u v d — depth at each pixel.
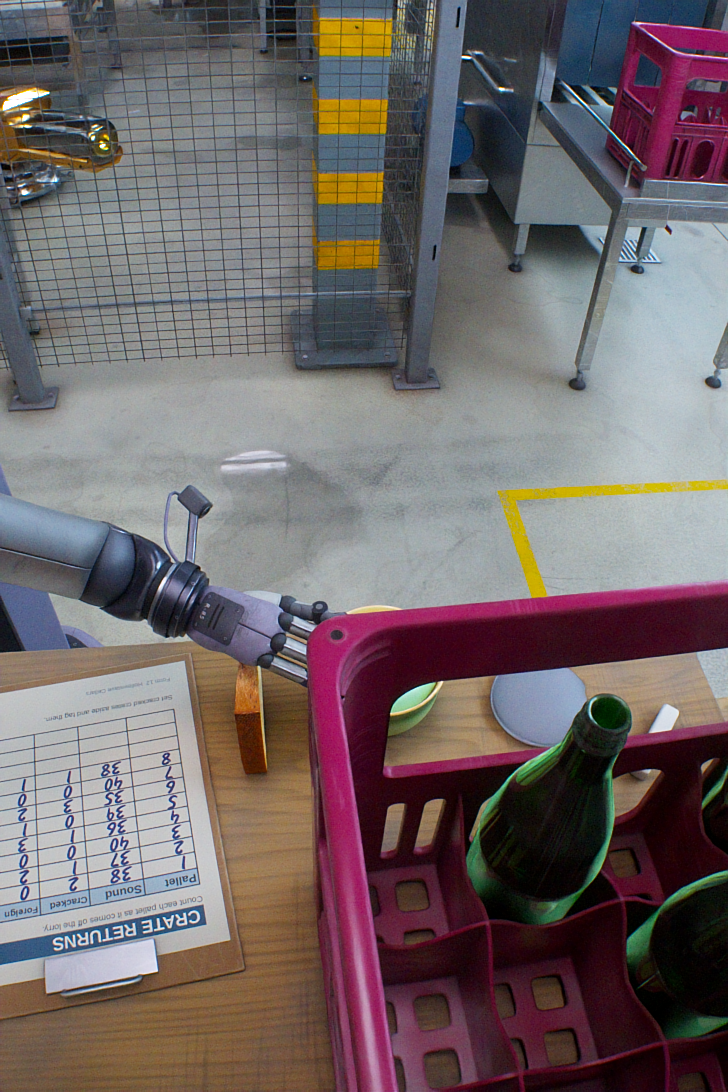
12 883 0.645
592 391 2.484
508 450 2.275
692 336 2.741
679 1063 0.561
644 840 0.685
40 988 0.591
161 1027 0.582
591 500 2.154
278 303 2.744
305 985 0.609
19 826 0.680
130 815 0.694
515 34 2.571
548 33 2.319
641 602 0.425
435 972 0.588
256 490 2.125
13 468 2.147
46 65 4.605
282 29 5.170
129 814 0.695
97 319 2.647
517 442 2.300
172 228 3.103
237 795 0.717
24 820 0.684
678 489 2.199
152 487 2.117
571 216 2.802
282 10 5.490
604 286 2.221
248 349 2.318
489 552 2.012
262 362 2.508
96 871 0.658
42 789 0.705
